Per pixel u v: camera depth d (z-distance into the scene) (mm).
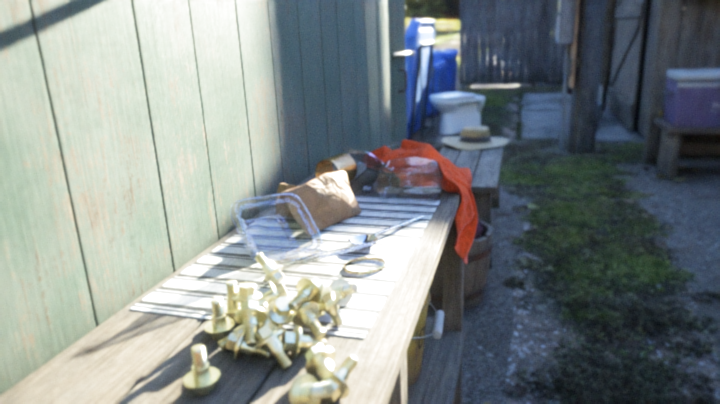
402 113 3046
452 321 1404
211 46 887
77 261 631
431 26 6401
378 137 1964
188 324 657
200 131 865
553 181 4251
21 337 563
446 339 1375
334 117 1488
